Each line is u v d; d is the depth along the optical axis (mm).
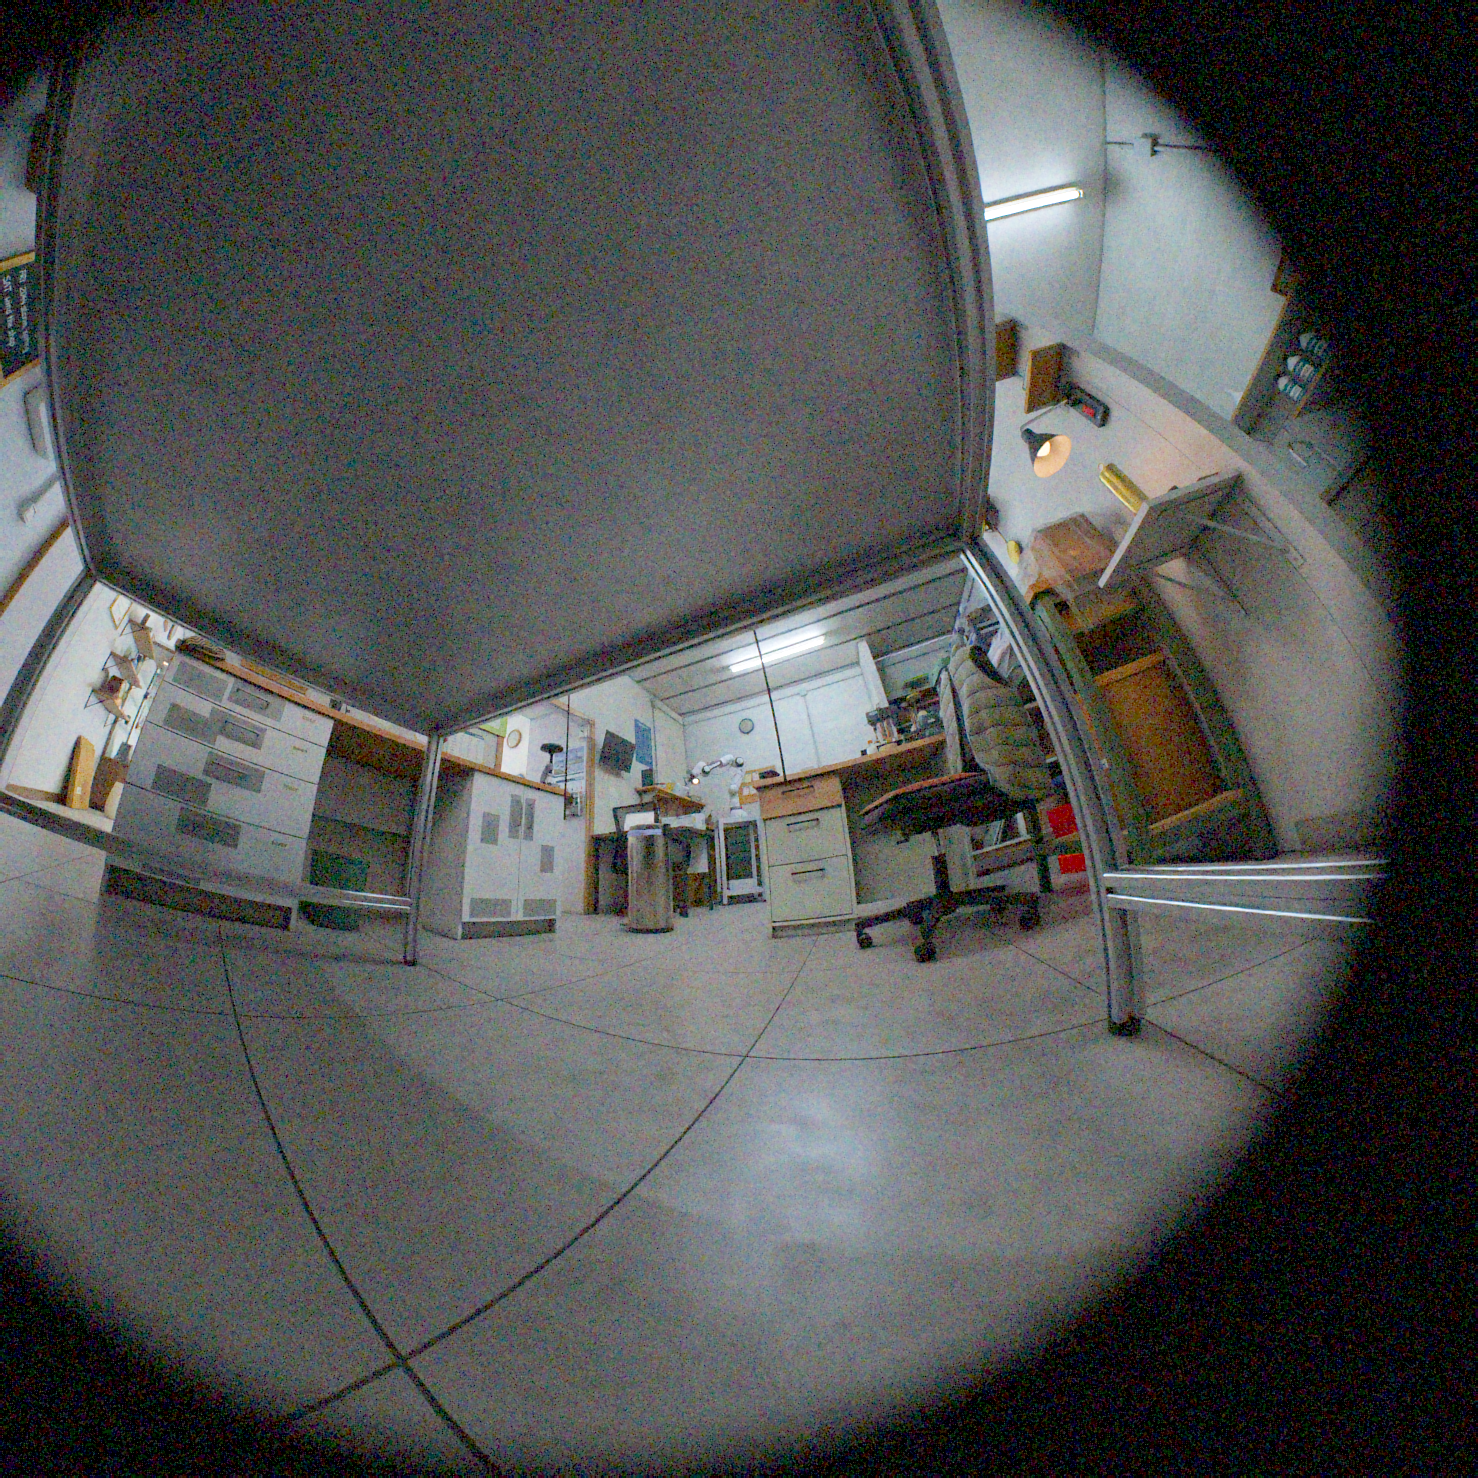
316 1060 299
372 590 693
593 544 605
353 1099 244
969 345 199
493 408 397
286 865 998
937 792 777
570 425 421
